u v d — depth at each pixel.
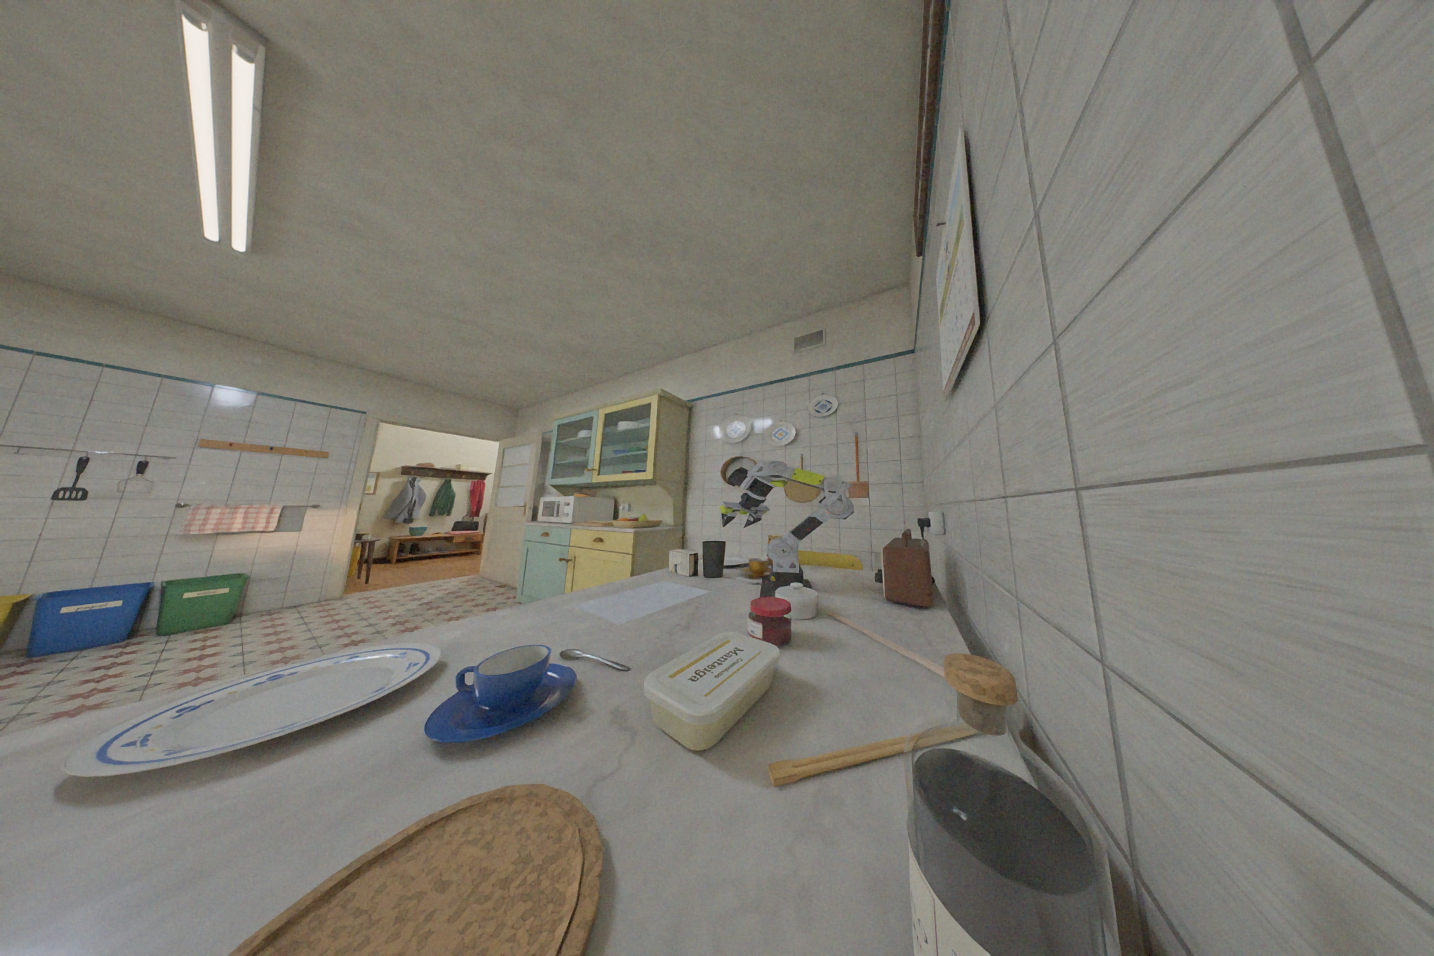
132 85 0.796
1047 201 0.210
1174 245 0.120
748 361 1.880
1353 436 0.076
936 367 0.761
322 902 0.137
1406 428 0.068
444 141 0.911
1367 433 0.074
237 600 1.808
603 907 0.141
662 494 2.063
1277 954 0.099
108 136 0.907
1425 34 0.063
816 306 1.636
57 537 1.529
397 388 2.607
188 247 1.300
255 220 1.172
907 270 1.383
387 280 1.479
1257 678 0.100
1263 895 0.102
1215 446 0.109
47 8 0.673
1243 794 0.107
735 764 0.221
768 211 1.115
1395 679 0.072
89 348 1.611
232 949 0.127
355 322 1.825
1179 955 0.138
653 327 1.843
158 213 1.148
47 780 0.203
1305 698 0.089
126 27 0.698
